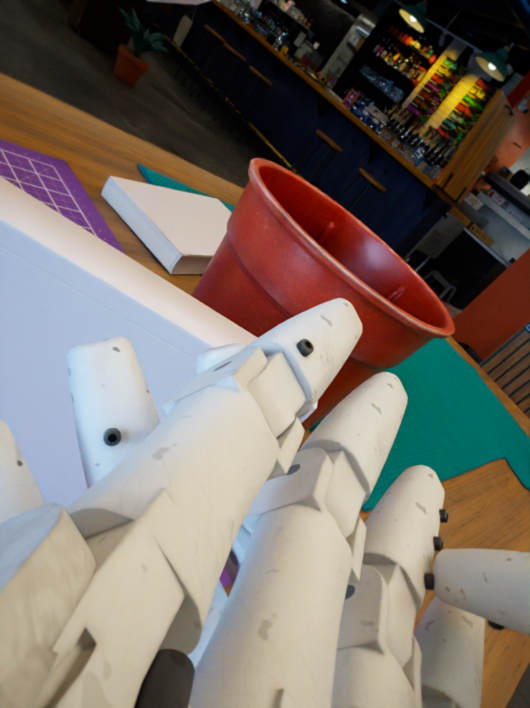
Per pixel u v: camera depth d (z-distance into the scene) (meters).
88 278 0.150
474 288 6.931
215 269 0.289
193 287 0.485
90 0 4.548
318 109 5.518
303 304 0.245
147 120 3.987
